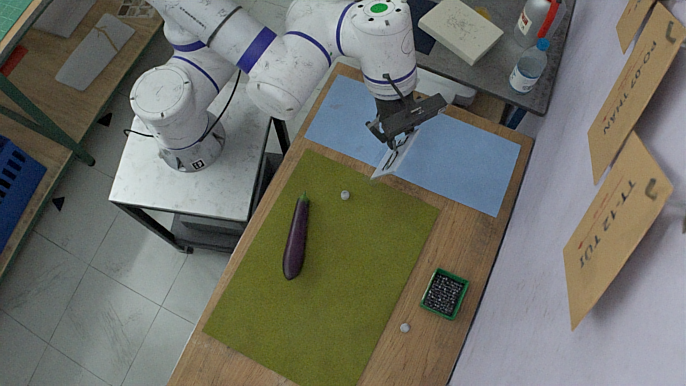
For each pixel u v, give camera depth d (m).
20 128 1.970
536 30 1.216
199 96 1.147
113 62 2.080
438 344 1.075
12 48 1.406
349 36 0.780
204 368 1.058
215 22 0.731
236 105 1.403
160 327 1.861
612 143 0.544
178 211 1.298
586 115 0.849
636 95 0.514
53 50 2.121
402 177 1.217
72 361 1.804
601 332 0.461
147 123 1.102
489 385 0.758
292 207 1.190
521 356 0.674
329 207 1.190
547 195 0.920
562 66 1.257
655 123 0.523
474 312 1.099
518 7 1.356
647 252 0.433
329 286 1.122
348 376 1.049
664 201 0.364
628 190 0.447
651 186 0.368
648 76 0.493
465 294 1.114
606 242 0.454
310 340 1.078
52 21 2.037
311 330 1.086
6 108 2.026
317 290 1.119
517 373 0.656
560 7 1.146
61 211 2.038
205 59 1.142
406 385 1.043
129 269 1.945
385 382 1.046
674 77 0.505
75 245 1.982
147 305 1.892
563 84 1.160
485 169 1.223
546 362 0.571
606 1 0.979
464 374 0.955
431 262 1.142
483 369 0.838
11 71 2.086
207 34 0.743
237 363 1.063
